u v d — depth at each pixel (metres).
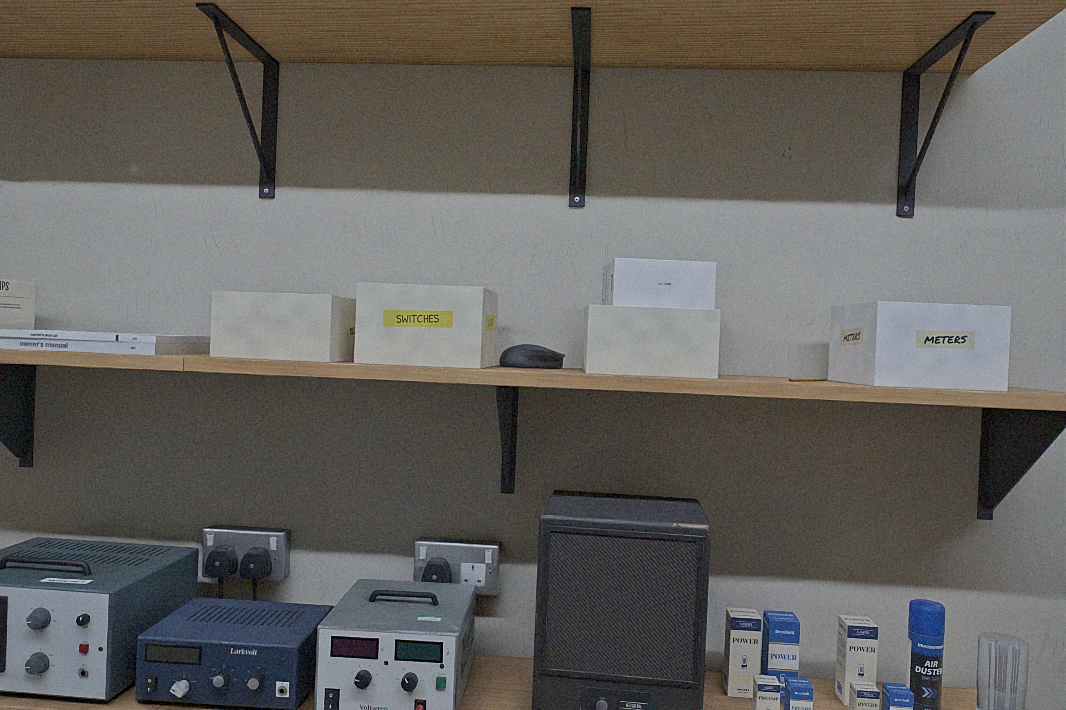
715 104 1.383
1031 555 1.350
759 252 1.379
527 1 1.133
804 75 1.372
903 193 1.355
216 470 1.452
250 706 1.148
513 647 1.415
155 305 1.459
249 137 1.444
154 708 1.152
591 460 1.403
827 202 1.370
